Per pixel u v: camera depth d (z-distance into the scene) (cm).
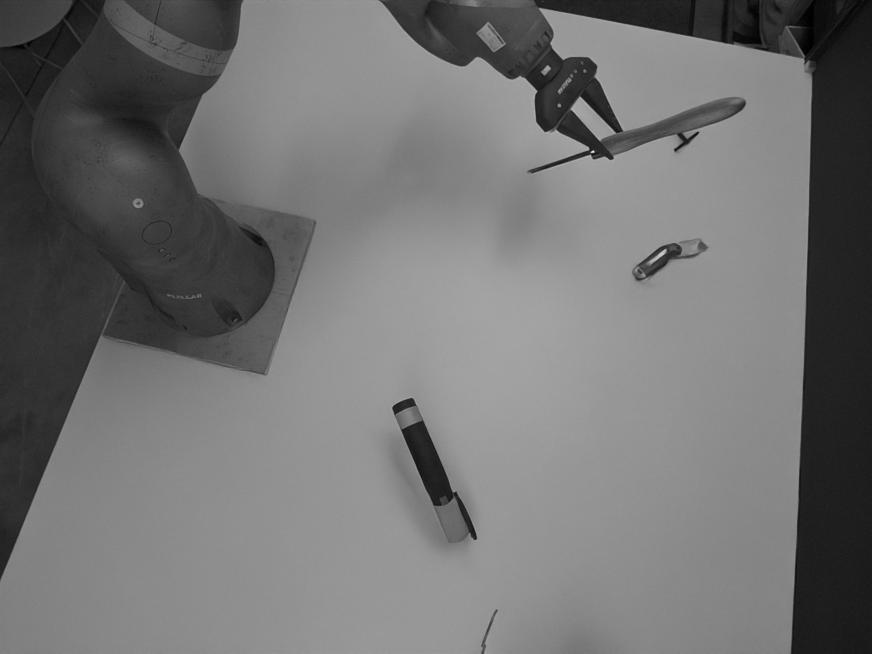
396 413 92.7
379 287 112.4
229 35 64.7
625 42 131.0
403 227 116.4
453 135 123.0
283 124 123.6
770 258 114.9
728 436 104.1
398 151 121.8
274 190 118.8
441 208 117.7
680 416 105.2
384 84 126.9
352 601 95.5
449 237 115.8
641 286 112.9
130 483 101.0
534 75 88.9
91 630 93.8
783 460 102.9
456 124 123.9
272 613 94.9
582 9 239.1
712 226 116.9
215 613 94.8
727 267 114.2
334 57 129.1
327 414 104.9
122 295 110.1
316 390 106.2
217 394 105.9
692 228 116.8
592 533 99.0
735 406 105.8
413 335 109.5
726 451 103.3
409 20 78.8
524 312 111.1
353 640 93.7
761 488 101.4
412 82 127.2
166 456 102.4
